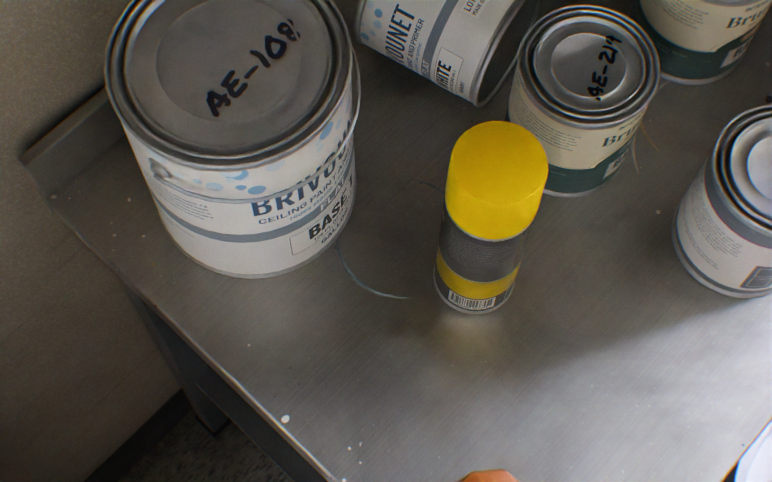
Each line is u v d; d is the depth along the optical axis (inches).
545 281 34.95
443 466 32.56
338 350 34.00
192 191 29.64
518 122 34.11
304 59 29.38
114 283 46.08
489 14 34.08
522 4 34.17
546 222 35.78
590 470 32.52
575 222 35.78
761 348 34.07
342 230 35.64
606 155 33.81
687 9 34.53
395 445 32.80
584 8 33.51
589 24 33.30
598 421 33.12
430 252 35.34
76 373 49.12
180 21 29.86
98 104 34.79
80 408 52.09
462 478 32.42
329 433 32.94
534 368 33.78
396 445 32.81
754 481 49.11
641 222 35.79
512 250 30.30
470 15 34.15
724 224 31.66
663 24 35.87
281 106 28.79
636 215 35.89
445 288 33.79
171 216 32.60
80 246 41.77
